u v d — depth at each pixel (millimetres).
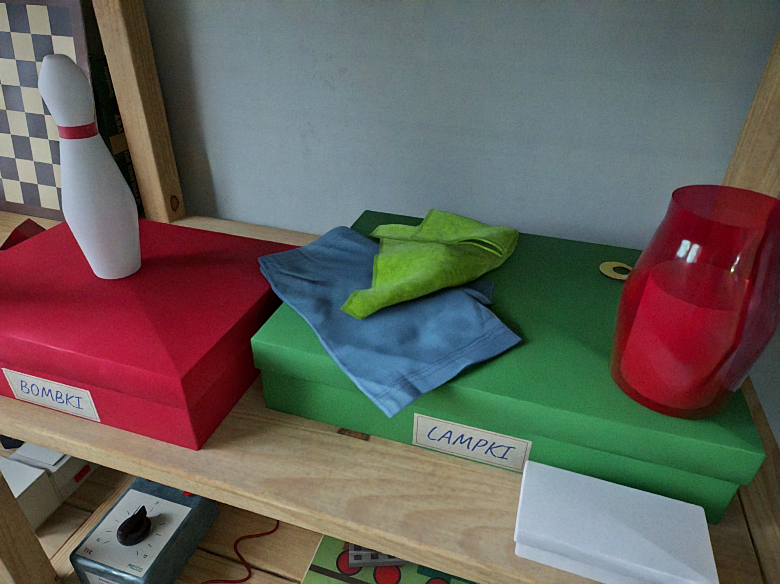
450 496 392
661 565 318
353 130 688
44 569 674
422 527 371
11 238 690
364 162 706
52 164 745
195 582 712
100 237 459
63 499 811
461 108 633
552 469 375
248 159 758
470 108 629
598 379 390
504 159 647
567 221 662
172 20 688
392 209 728
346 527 372
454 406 392
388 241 552
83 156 432
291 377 435
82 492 828
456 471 412
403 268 476
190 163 793
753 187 525
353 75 652
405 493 394
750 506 391
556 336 434
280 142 729
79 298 463
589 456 381
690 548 327
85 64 676
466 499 391
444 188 690
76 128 424
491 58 595
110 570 656
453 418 402
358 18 617
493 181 665
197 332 424
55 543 756
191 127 760
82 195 440
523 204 669
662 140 585
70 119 418
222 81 710
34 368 428
